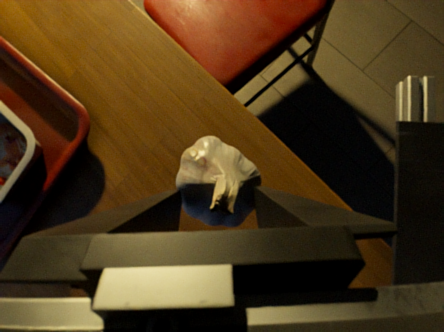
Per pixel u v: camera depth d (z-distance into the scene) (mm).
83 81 385
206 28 656
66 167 355
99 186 366
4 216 387
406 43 1007
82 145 354
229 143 339
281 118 1068
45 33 405
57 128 383
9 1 426
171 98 359
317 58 1063
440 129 265
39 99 393
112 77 377
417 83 278
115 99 373
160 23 692
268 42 633
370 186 988
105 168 367
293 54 1081
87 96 382
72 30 397
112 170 365
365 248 301
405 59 1003
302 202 84
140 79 369
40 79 374
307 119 1050
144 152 359
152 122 360
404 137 270
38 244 52
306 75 1065
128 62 375
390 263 295
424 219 260
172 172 349
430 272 255
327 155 1024
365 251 300
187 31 669
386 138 992
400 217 264
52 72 397
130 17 381
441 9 993
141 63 371
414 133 269
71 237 53
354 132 1014
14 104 401
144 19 377
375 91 1013
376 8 1038
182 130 352
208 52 654
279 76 876
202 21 659
